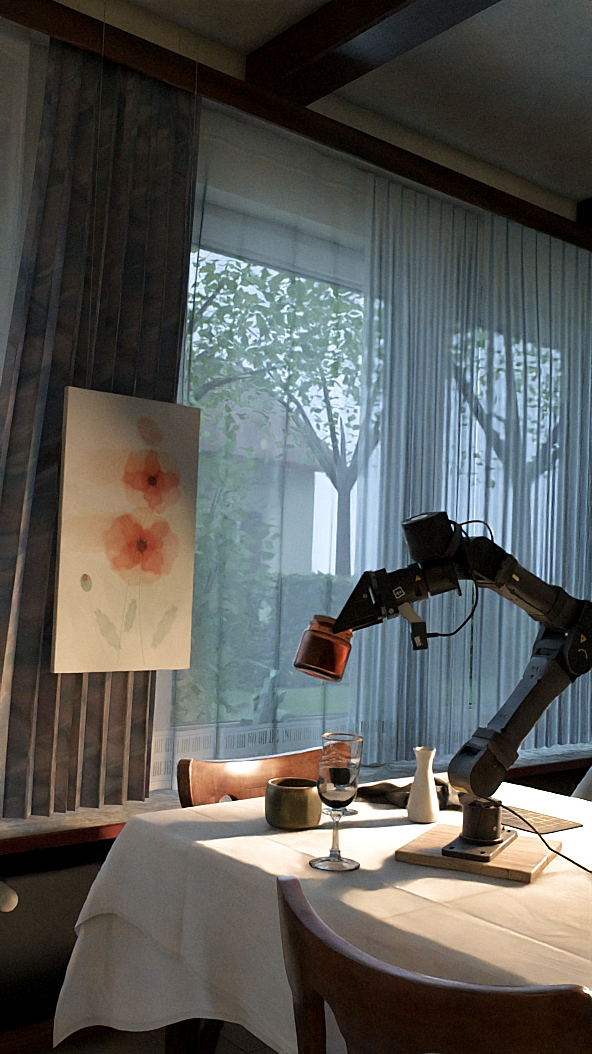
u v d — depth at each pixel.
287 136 2.846
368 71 2.697
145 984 1.666
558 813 1.913
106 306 2.395
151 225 2.491
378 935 1.252
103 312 2.396
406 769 3.120
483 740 1.590
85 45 2.315
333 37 2.586
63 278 2.341
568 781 3.579
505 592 1.620
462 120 3.262
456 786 1.587
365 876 1.452
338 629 1.523
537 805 1.977
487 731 1.598
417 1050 0.960
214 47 2.835
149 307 2.477
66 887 2.509
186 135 2.538
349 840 1.655
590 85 3.004
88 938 1.762
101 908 1.744
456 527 1.540
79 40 2.306
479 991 0.920
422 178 3.021
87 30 2.319
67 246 2.347
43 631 2.300
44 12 2.252
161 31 2.725
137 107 2.460
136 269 2.442
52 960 2.483
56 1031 1.769
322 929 1.081
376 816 1.834
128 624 2.353
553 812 1.920
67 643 2.254
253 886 1.454
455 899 1.362
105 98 2.404
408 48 2.574
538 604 1.631
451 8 2.388
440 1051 0.944
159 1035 2.557
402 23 2.460
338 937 1.065
